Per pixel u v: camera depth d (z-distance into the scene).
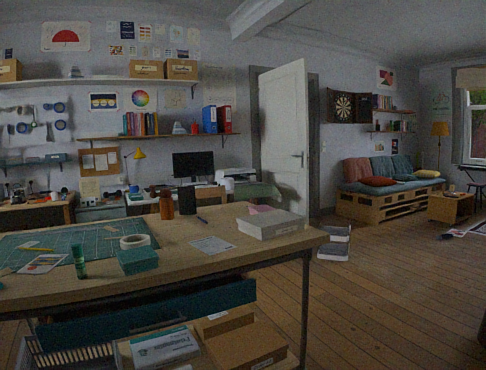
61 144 2.555
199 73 3.118
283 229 0.982
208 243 0.922
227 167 3.428
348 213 4.138
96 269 0.725
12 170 2.356
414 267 2.395
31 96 2.350
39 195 2.395
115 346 1.014
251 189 2.782
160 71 2.702
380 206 3.678
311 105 3.949
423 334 1.495
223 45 3.201
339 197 4.274
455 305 1.731
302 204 3.011
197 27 3.014
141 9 2.600
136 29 2.722
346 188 4.140
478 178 4.358
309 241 0.936
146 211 3.052
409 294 1.964
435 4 2.393
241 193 2.732
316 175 4.118
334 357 1.408
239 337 1.205
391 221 3.830
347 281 2.252
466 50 3.690
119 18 2.602
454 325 1.520
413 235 3.216
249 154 3.564
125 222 1.182
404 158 4.965
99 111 2.683
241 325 1.348
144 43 2.786
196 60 2.860
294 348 1.507
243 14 2.837
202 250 0.860
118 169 2.839
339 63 4.079
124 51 2.705
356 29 3.332
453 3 2.282
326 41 3.790
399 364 1.287
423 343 1.416
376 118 4.622
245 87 3.411
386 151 4.859
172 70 2.755
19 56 2.222
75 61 2.496
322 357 1.416
